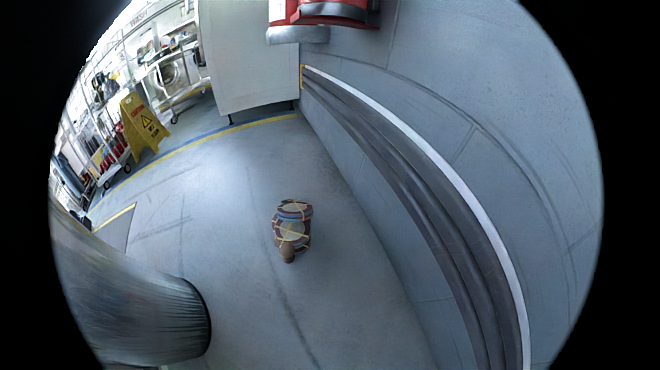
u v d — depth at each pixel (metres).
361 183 0.537
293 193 0.610
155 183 0.603
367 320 0.371
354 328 0.357
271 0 0.207
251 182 0.631
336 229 0.535
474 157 0.161
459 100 0.148
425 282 0.322
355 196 0.612
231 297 0.377
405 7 0.111
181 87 1.386
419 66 0.180
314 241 0.507
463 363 0.152
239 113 1.034
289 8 0.239
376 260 0.479
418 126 0.247
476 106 0.126
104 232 0.326
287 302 0.392
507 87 0.067
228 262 0.439
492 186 0.142
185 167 0.678
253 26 0.436
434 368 0.242
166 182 0.610
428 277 0.310
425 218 0.269
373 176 0.454
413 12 0.109
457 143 0.183
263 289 0.406
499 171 0.126
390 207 0.414
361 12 0.147
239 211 0.549
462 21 0.057
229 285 0.397
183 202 0.549
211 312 0.335
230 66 0.584
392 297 0.409
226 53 0.507
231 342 0.293
